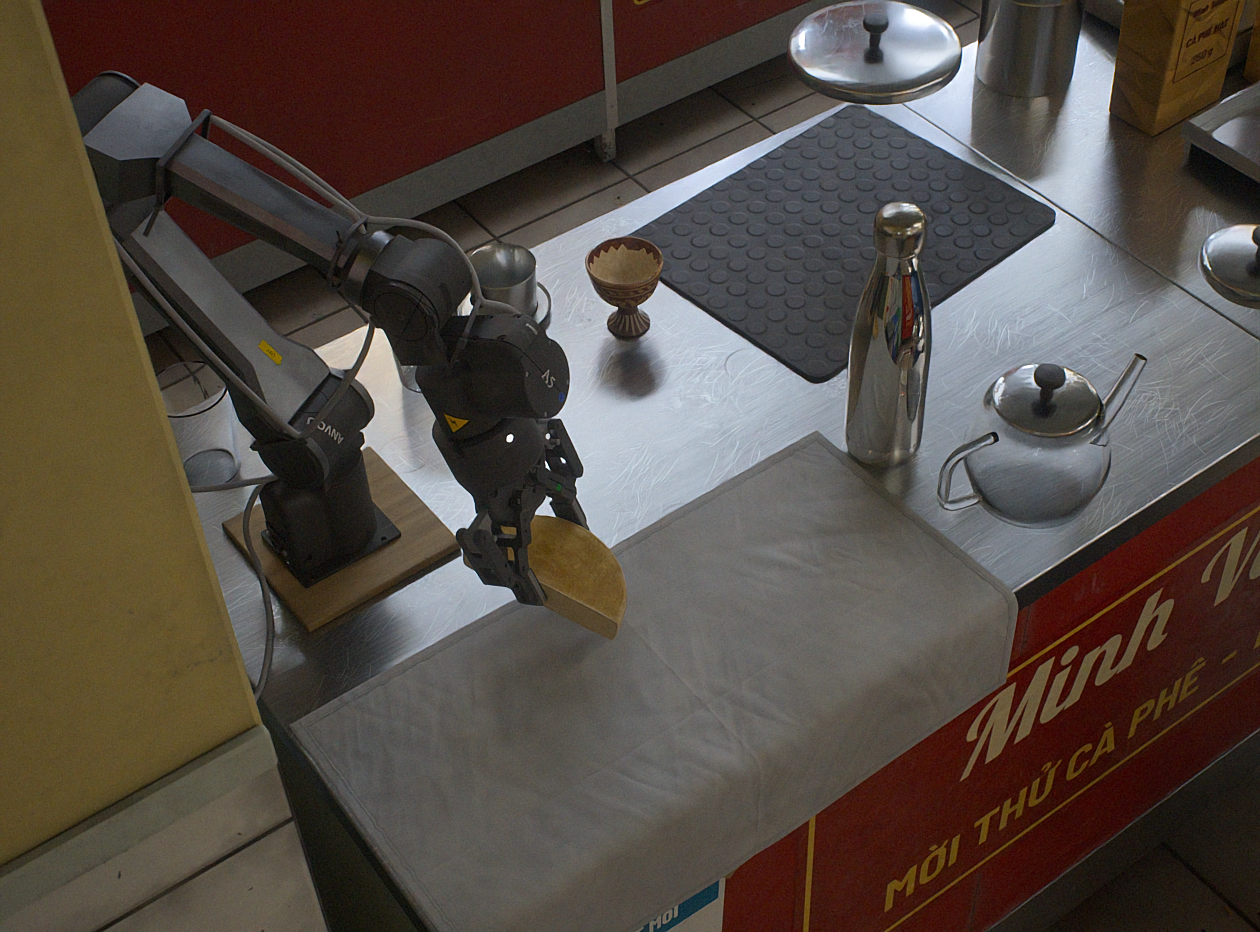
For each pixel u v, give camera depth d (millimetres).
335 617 1461
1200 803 2195
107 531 695
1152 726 1936
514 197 3295
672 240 1795
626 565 1492
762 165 1880
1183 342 1670
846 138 1910
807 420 1611
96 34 2567
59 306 622
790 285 1739
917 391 1500
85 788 771
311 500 1441
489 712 1389
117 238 1328
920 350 1469
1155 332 1681
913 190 1842
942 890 1836
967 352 1669
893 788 1613
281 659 1434
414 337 1263
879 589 1466
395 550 1502
